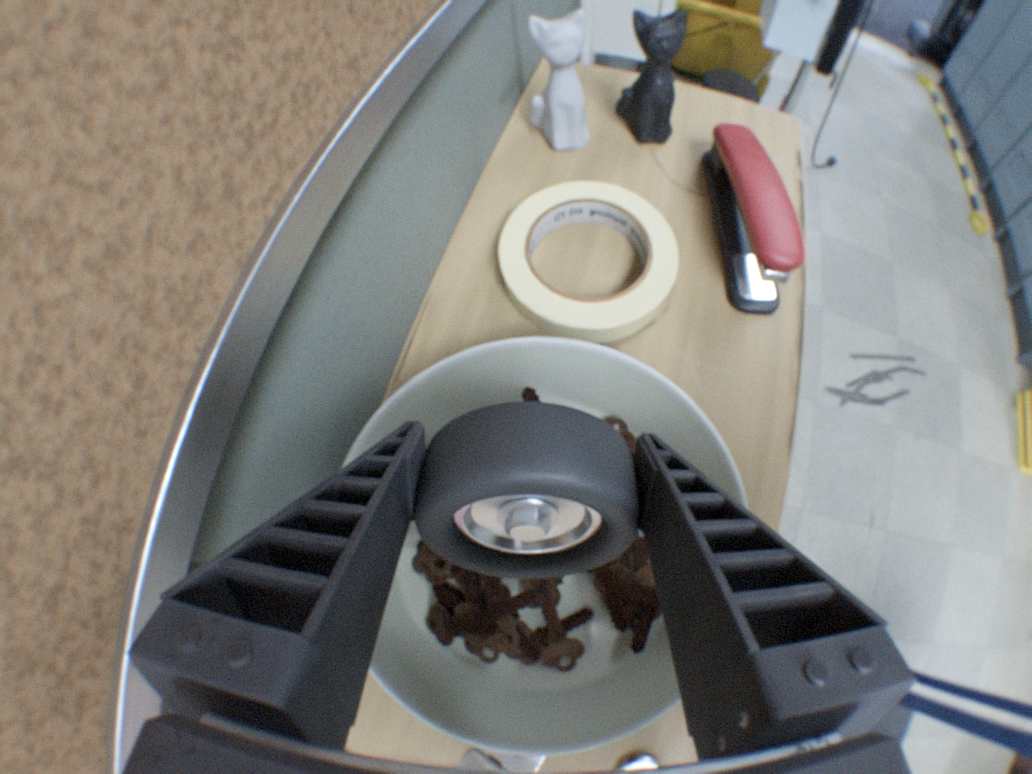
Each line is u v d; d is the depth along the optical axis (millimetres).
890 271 1201
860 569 951
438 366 231
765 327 276
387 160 205
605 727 179
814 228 1266
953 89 1376
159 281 95
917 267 1198
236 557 68
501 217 316
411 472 112
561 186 292
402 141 211
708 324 279
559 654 221
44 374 66
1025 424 961
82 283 72
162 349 102
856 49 1615
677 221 305
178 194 92
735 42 1181
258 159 115
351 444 256
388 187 215
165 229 92
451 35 182
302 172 136
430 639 230
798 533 1004
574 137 319
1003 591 839
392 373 287
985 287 1153
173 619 50
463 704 197
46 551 69
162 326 100
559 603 231
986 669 769
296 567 77
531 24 238
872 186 1312
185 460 113
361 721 221
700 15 1131
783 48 849
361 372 247
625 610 223
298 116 124
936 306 1150
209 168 99
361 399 255
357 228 201
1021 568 845
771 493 244
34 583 64
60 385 71
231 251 118
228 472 156
